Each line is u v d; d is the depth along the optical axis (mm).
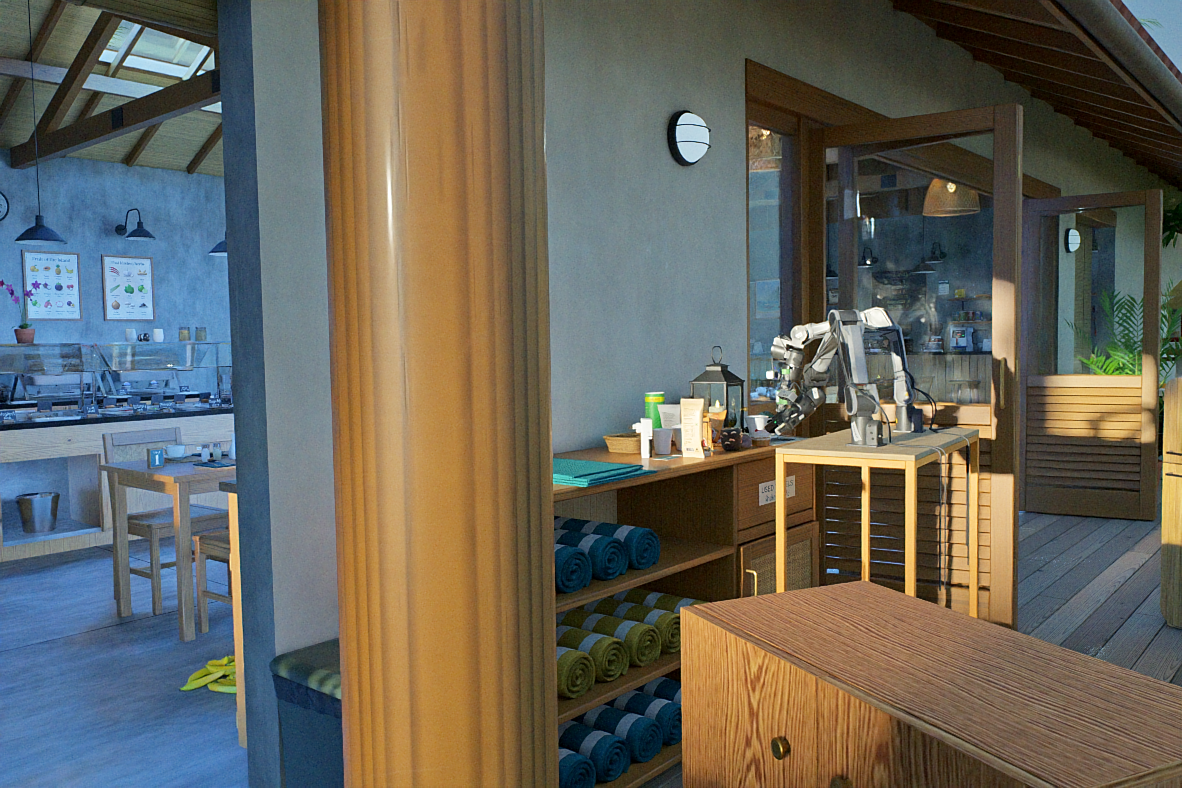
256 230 2225
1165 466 4127
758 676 1499
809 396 3144
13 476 6291
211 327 10047
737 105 3806
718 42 3688
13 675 3816
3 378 8551
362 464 190
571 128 3045
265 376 2238
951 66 5612
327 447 2374
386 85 182
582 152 3089
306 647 2235
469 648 189
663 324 3458
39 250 8733
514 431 192
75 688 3658
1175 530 4095
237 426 2331
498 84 187
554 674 209
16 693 3616
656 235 3411
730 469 2943
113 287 9258
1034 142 6937
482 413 188
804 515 3303
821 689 1351
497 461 190
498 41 187
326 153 196
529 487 196
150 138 9032
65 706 3475
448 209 184
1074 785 1021
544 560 202
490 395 189
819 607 1708
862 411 2825
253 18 2191
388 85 182
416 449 185
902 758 1203
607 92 3178
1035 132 6950
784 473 2815
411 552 187
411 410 185
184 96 6470
